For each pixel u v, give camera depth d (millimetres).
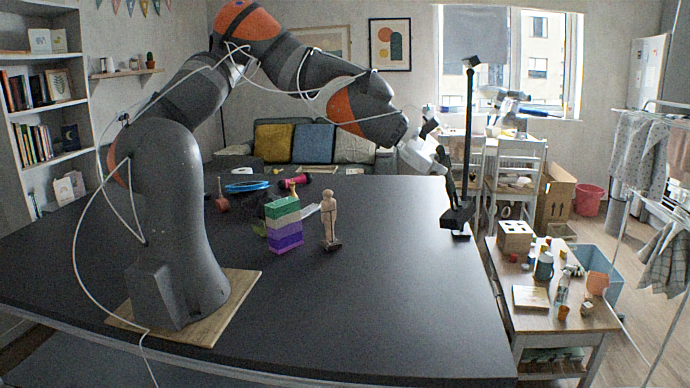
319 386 685
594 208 3095
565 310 1265
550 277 1479
